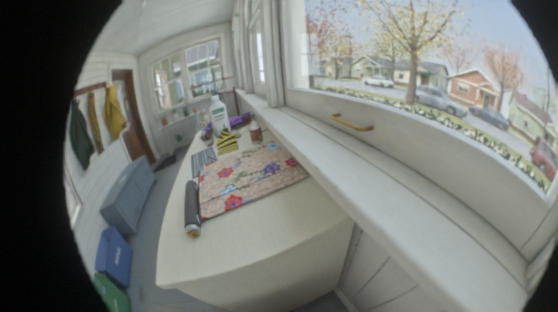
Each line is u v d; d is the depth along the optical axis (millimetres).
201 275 153
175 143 2221
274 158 385
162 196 1279
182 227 223
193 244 197
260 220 255
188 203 236
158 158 2152
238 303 264
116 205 543
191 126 2501
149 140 1855
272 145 448
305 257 277
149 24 528
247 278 222
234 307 269
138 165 1089
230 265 178
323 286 489
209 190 286
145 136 1745
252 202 292
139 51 923
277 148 431
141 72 1269
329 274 425
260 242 218
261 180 321
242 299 260
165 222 224
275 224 248
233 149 491
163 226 213
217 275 164
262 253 201
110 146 703
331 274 437
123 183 743
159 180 1554
